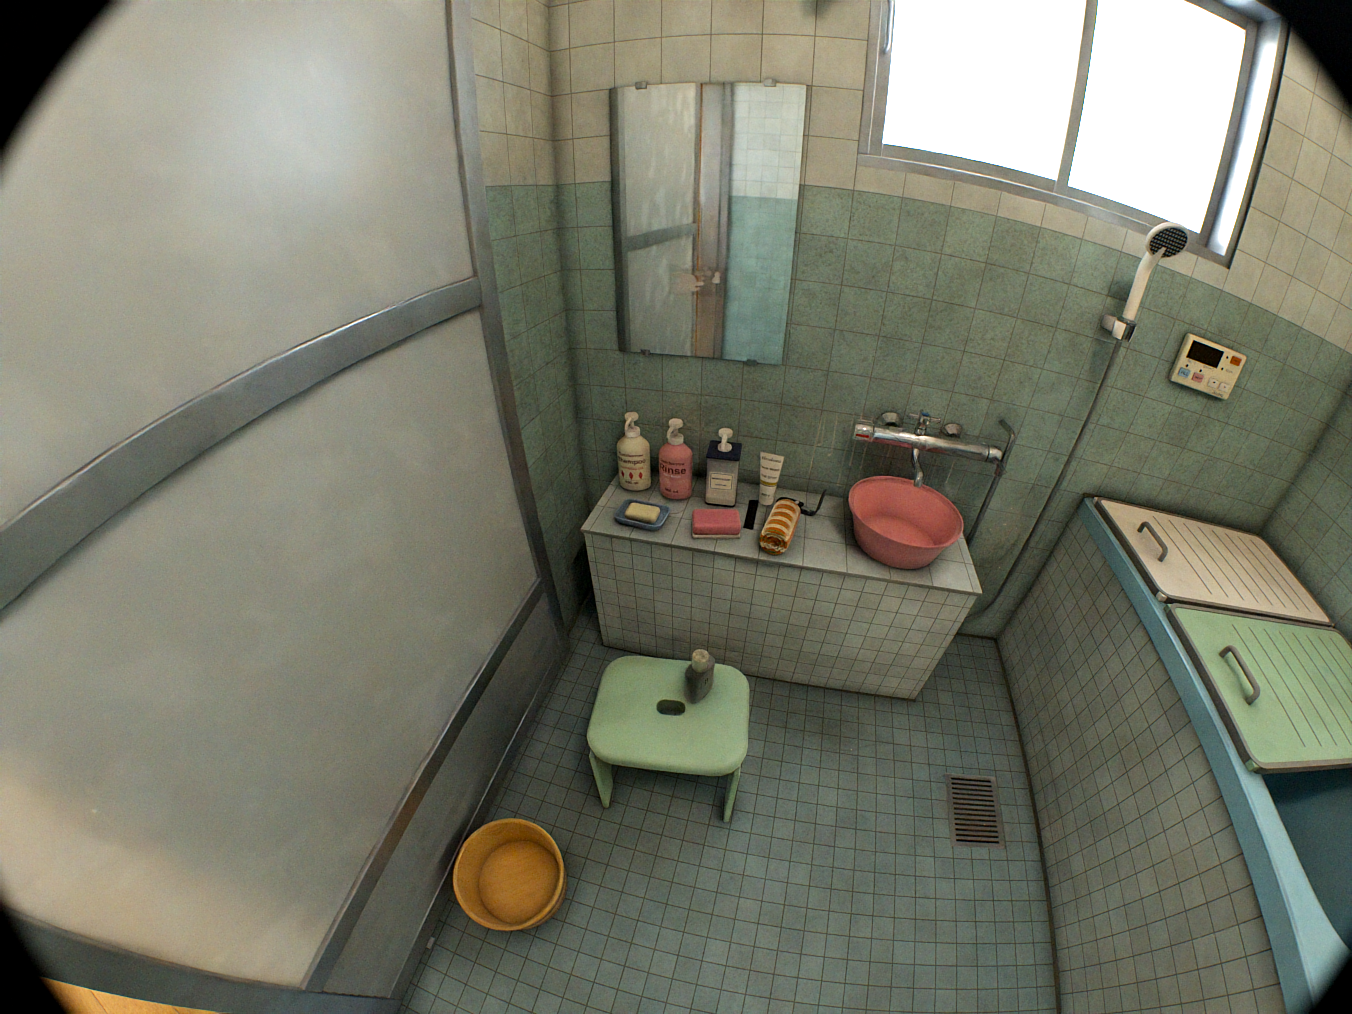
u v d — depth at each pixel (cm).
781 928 83.5
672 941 81.6
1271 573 78.7
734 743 89.4
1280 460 80.3
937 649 114.4
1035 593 126.2
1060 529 115.9
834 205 84.6
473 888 83.8
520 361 97.5
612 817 103.8
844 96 70.3
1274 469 82.4
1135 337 80.5
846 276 93.3
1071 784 88.2
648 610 130.0
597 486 146.2
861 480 116.0
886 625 113.2
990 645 144.7
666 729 91.8
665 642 137.4
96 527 24.3
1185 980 37.6
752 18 63.9
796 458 124.5
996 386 98.6
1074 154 66.4
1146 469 97.5
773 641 126.3
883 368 103.9
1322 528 70.5
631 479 126.1
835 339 102.7
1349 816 42.9
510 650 108.2
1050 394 95.4
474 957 75.1
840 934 81.6
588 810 104.9
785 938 81.7
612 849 97.6
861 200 82.6
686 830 101.9
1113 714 80.8
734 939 81.9
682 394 120.7
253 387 38.4
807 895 89.0
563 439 125.8
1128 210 70.5
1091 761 83.7
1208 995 32.3
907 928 81.0
